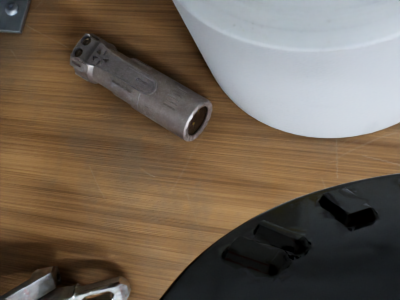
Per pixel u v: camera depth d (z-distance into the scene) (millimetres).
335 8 212
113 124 341
